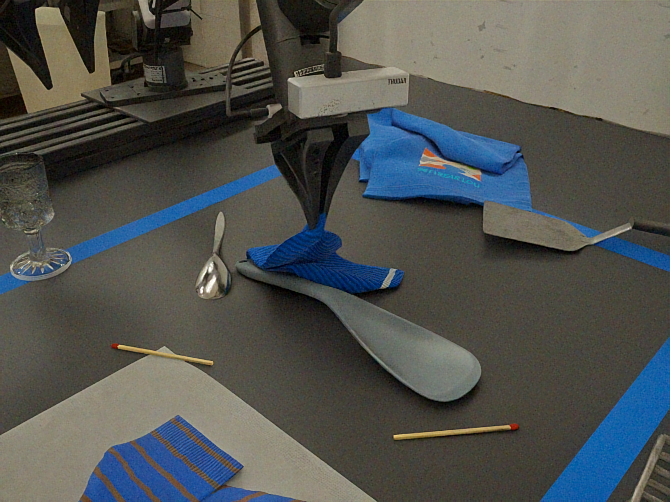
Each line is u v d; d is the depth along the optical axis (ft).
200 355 1.925
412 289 2.217
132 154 3.195
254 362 1.899
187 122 3.388
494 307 2.130
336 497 1.500
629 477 1.553
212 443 1.626
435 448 1.627
